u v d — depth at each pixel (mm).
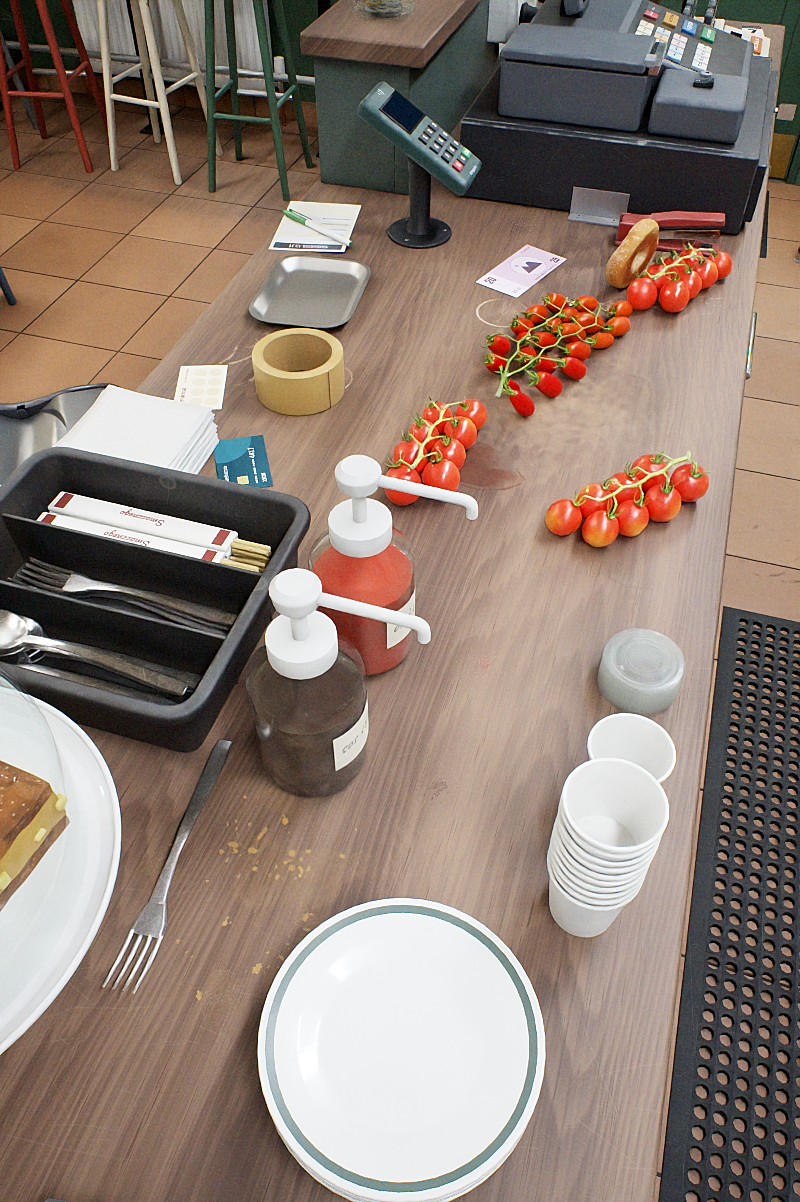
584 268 1251
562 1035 591
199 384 1064
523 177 1342
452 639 811
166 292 2987
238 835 683
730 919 1596
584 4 1329
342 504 713
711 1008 1486
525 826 690
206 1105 562
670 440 1001
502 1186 535
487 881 660
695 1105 1395
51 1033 590
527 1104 527
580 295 1204
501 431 1010
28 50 3528
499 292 1208
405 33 1261
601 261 1264
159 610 814
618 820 599
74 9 3789
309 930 636
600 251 1283
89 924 523
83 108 4020
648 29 1370
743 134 1287
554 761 728
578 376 1060
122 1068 576
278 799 704
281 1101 528
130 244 3201
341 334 1138
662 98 1247
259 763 725
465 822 692
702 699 769
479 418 985
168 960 621
